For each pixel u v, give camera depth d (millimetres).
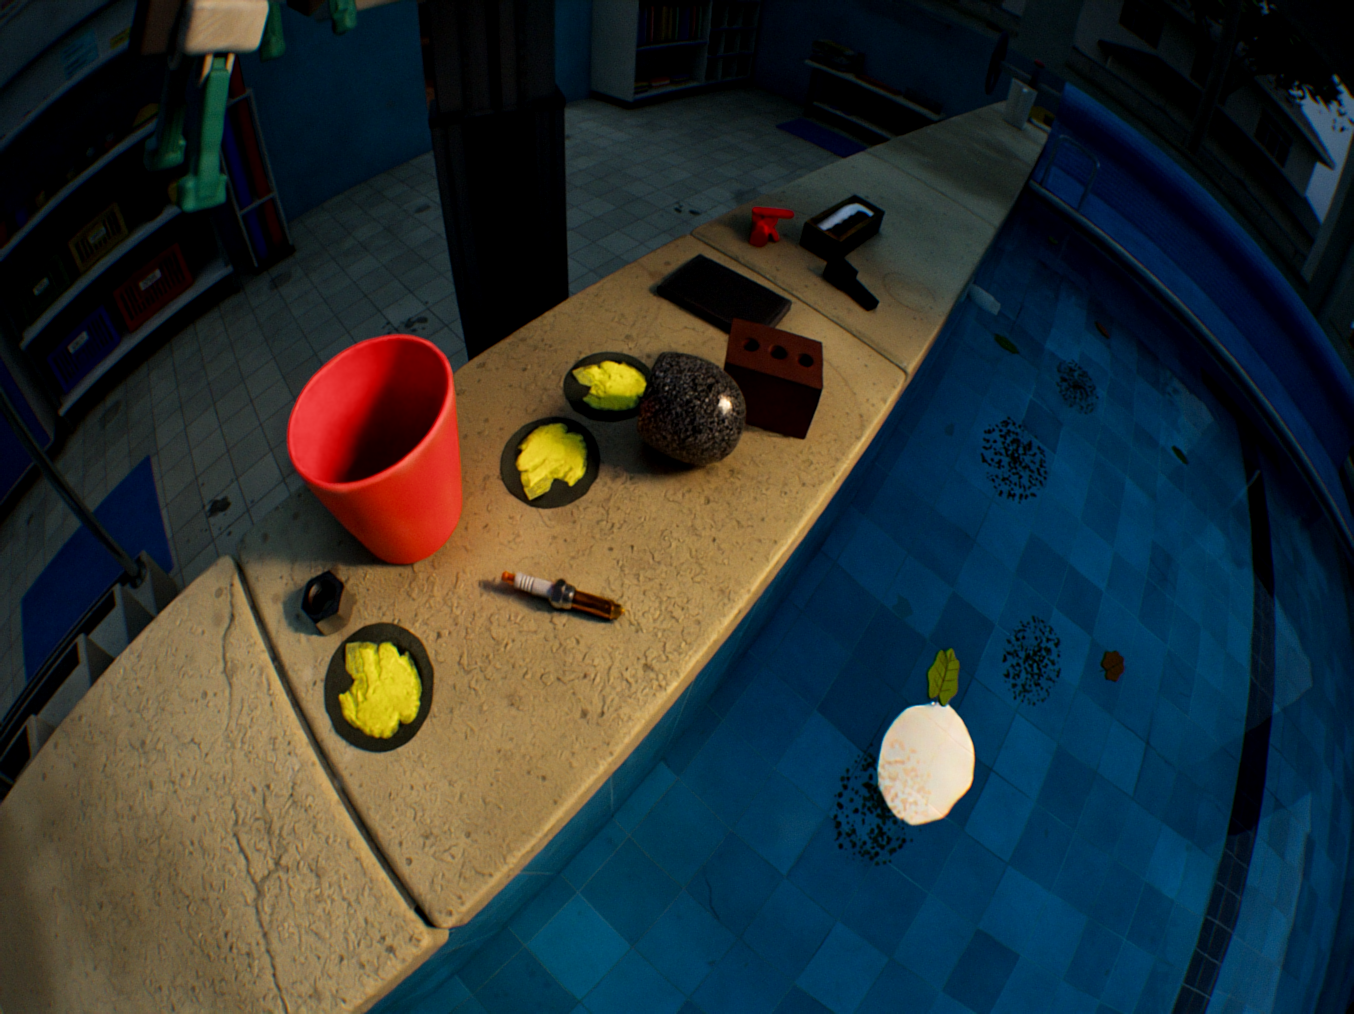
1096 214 1343
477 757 256
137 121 1118
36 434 1122
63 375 1380
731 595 324
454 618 301
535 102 693
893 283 558
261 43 232
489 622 302
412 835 227
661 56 3658
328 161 2279
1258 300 1062
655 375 341
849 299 525
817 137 3288
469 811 239
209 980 143
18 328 932
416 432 342
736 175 2690
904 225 662
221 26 135
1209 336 1025
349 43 1955
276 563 306
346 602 287
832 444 402
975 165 947
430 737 259
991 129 1285
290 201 2223
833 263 531
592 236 2171
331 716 255
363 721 256
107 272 1476
